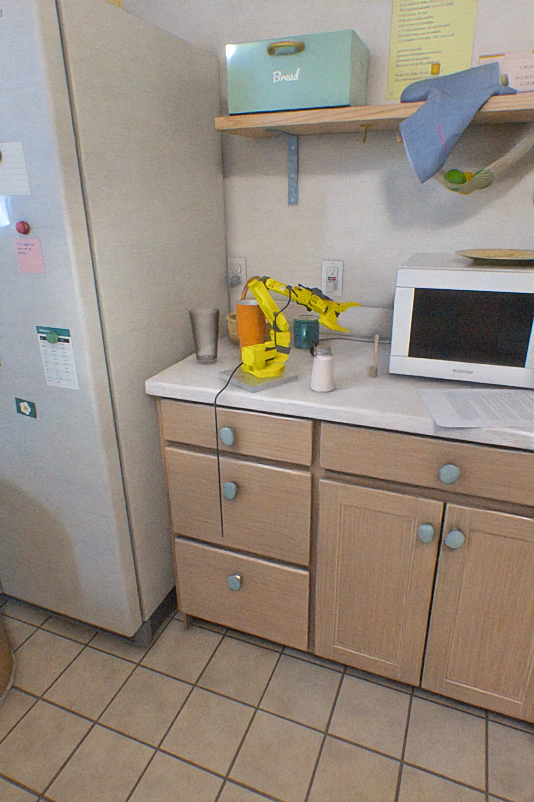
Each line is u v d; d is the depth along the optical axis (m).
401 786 1.255
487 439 1.045
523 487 1.073
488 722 1.403
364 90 1.412
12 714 1.445
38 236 1.124
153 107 1.300
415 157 1.223
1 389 1.349
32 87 1.000
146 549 1.542
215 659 1.607
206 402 1.279
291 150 1.591
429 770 1.290
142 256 1.337
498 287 1.145
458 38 1.340
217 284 1.750
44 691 1.512
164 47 1.311
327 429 1.199
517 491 1.081
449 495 1.164
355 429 1.172
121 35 1.159
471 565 1.193
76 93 1.058
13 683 1.538
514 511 1.120
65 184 1.062
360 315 1.680
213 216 1.663
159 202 1.377
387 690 1.498
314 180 1.604
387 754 1.328
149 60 1.262
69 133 1.054
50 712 1.449
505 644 1.235
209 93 1.543
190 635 1.696
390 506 1.209
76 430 1.298
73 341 1.195
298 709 1.446
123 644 1.666
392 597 1.311
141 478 1.467
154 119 1.310
